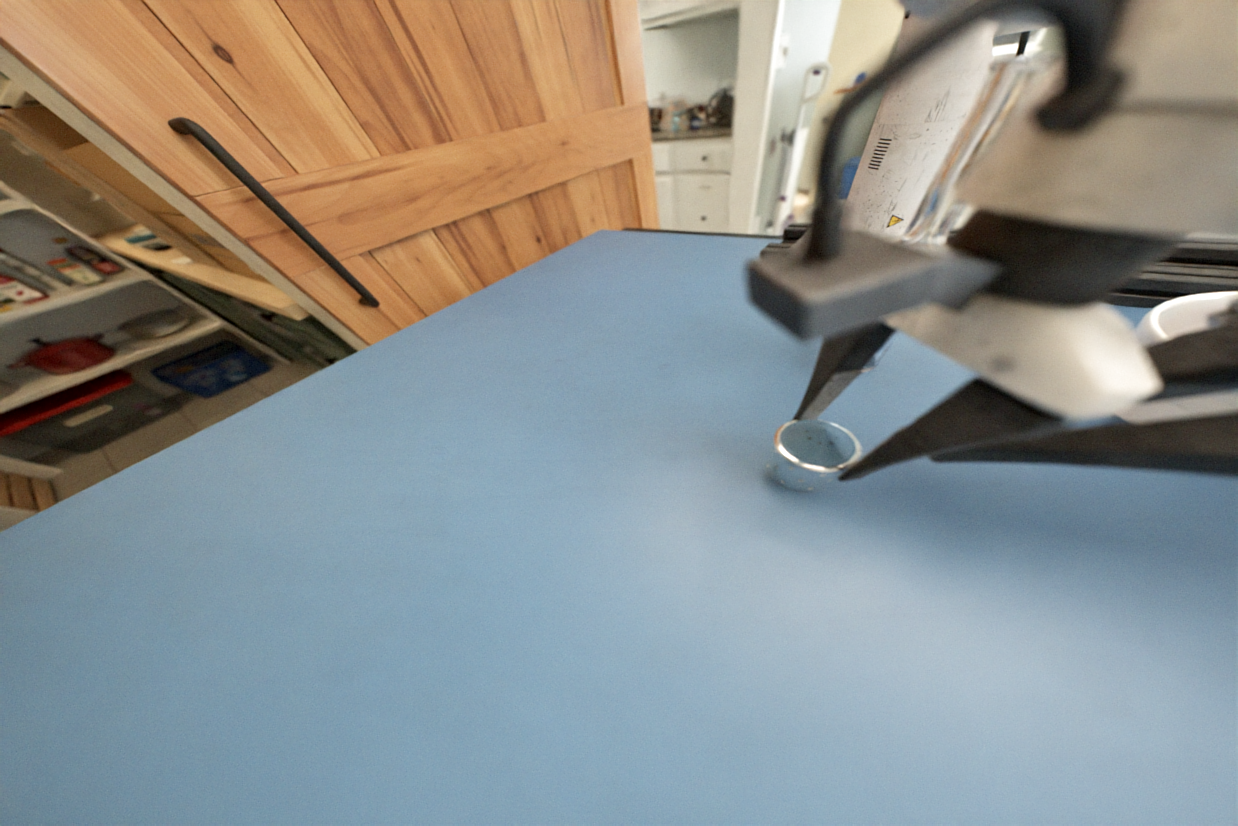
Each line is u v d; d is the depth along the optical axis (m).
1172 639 0.179
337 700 0.201
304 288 0.534
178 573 0.274
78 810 0.179
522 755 0.175
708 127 1.907
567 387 0.390
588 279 0.604
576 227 0.933
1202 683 0.166
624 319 0.487
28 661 0.238
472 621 0.224
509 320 0.526
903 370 0.347
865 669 0.184
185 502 0.329
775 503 0.259
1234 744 0.152
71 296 1.478
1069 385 0.112
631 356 0.419
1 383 1.499
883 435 0.292
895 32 3.041
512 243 0.799
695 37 1.948
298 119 0.463
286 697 0.205
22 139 0.711
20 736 0.206
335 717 0.195
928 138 0.363
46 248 1.560
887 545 0.228
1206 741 0.153
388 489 0.312
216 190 0.428
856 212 0.451
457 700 0.195
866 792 0.154
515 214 0.774
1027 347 0.119
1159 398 0.155
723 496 0.268
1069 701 0.167
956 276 0.112
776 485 0.270
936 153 0.374
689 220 2.271
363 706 0.198
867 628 0.197
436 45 0.543
